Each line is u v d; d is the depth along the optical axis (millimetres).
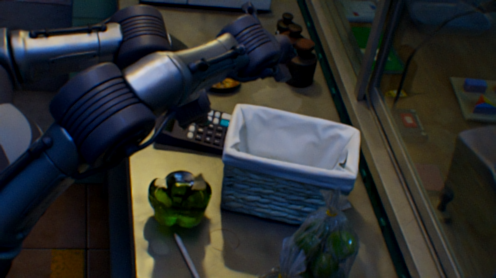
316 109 1994
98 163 941
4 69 1279
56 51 1312
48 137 947
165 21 2188
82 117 918
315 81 2083
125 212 2600
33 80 1325
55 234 2802
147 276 1521
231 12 2274
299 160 1726
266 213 1664
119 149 936
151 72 954
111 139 911
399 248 1664
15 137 1161
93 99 918
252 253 1604
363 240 1678
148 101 946
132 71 952
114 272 2411
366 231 1699
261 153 1723
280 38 1177
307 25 2316
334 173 1586
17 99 3058
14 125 1177
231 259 1584
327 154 1724
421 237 1618
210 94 1974
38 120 2986
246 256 1595
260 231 1652
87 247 2780
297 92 2035
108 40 1330
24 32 1314
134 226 1610
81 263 2722
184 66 980
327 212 1479
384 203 1712
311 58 2033
